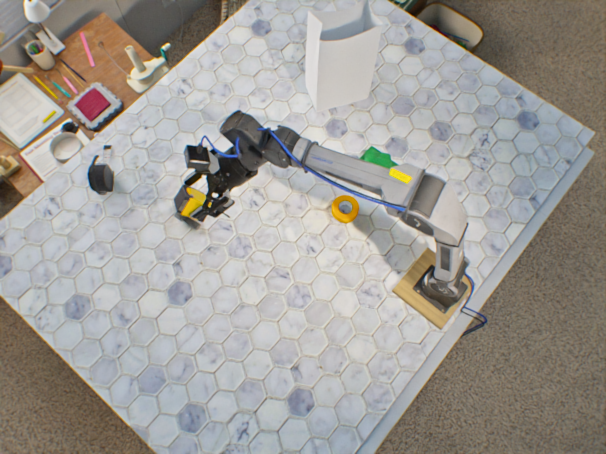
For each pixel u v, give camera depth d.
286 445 1.086
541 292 2.121
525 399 1.975
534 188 1.293
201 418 1.105
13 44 1.915
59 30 2.039
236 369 1.140
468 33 2.452
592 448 1.912
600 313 2.093
